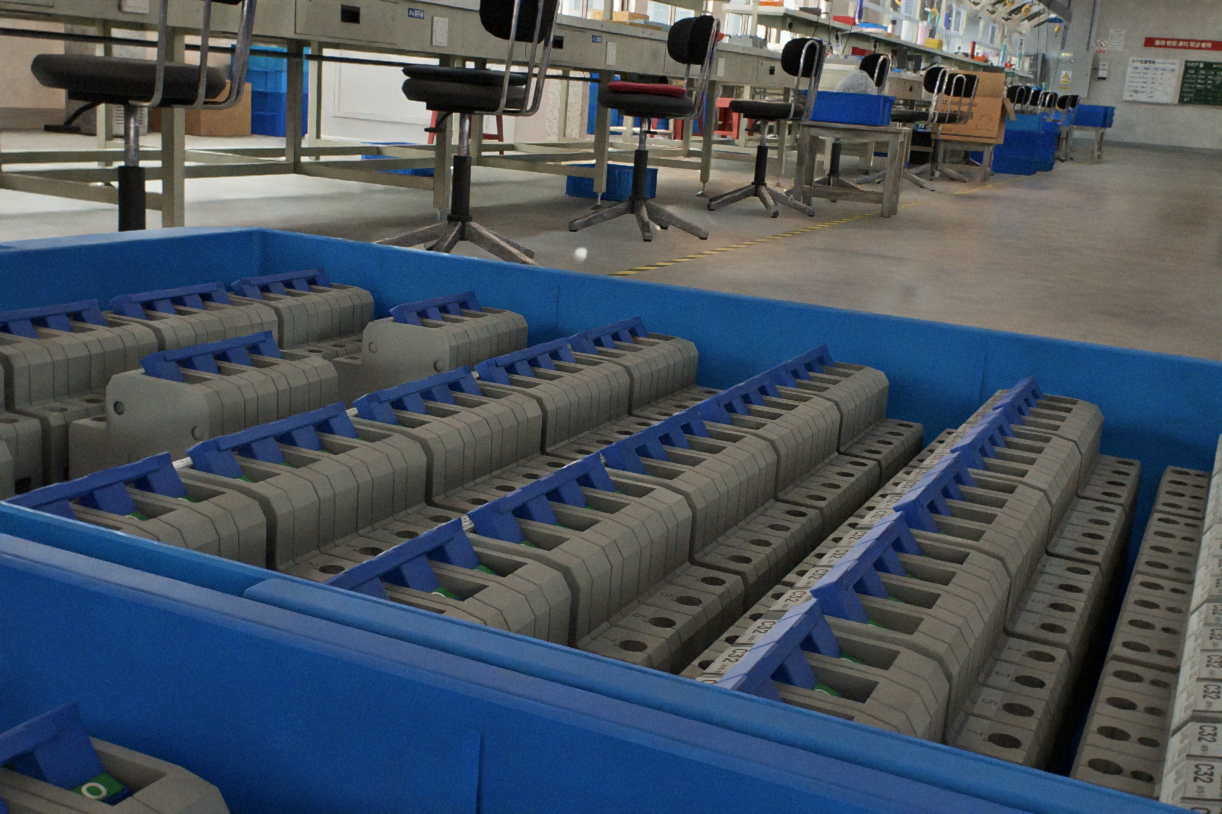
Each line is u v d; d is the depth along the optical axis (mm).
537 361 539
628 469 405
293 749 224
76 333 549
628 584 353
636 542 356
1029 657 345
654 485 392
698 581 379
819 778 189
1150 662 348
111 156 4744
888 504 394
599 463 392
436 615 234
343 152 5990
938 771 193
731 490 418
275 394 492
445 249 3722
